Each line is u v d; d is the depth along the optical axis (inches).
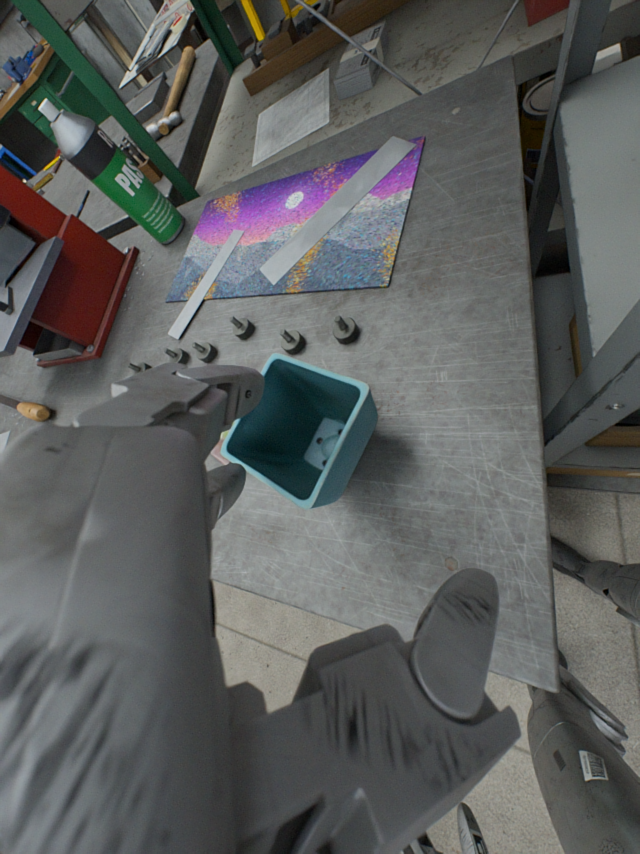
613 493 31.96
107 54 109.82
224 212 19.17
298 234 15.28
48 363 23.39
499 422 8.95
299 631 41.72
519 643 7.32
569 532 32.57
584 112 12.81
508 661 7.31
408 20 19.04
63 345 22.84
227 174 23.24
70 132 15.58
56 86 103.49
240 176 22.28
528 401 8.79
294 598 10.04
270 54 23.16
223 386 4.91
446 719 2.13
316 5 23.15
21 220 18.05
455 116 13.32
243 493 12.20
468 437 9.20
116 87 119.11
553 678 6.89
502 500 8.35
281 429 10.37
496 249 10.62
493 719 2.21
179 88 29.04
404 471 9.72
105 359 20.46
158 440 2.34
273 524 11.20
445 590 3.41
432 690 2.29
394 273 12.21
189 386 3.81
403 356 10.94
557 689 6.83
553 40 13.86
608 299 10.37
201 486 2.30
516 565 7.79
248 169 22.08
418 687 2.35
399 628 8.50
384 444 10.28
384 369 11.12
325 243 14.28
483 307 10.20
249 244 16.94
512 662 7.27
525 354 9.20
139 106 31.72
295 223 15.72
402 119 14.76
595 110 12.62
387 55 18.88
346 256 13.45
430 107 14.16
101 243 21.34
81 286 20.22
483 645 2.74
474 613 3.09
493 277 10.36
